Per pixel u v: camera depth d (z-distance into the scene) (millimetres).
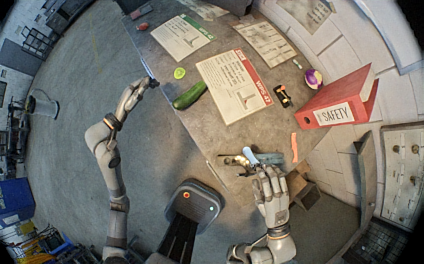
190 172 1231
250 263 195
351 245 234
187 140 1247
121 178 354
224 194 1204
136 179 1255
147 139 1268
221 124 479
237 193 464
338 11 158
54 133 1385
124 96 300
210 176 1220
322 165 799
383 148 195
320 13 236
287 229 222
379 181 229
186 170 1234
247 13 498
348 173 507
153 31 516
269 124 470
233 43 493
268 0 401
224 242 1171
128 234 1228
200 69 491
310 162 971
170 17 520
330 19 218
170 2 529
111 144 250
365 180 249
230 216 1187
